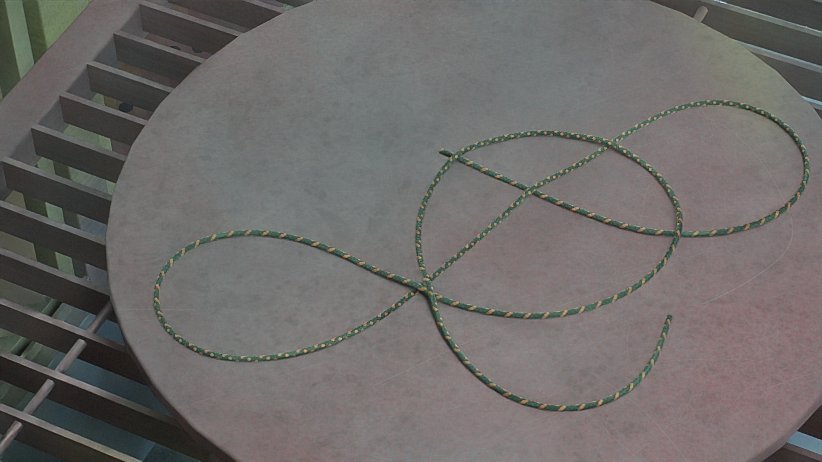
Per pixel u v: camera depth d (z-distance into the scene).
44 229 1.144
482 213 1.089
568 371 1.016
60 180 1.161
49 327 1.093
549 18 1.194
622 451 0.982
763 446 0.984
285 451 0.984
